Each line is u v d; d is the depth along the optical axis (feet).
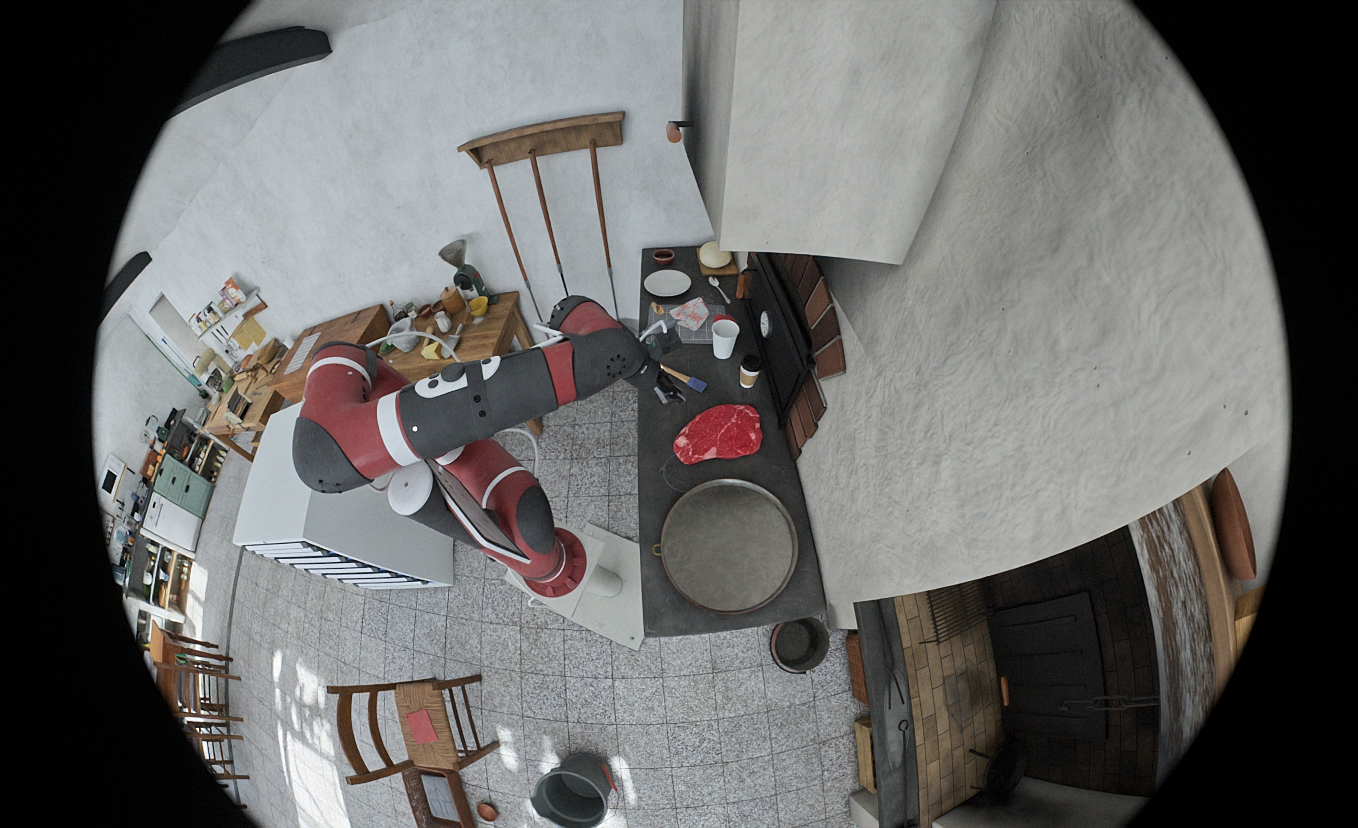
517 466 2.085
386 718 2.960
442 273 4.700
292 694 2.316
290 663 2.739
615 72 2.737
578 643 4.494
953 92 0.620
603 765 3.097
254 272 2.880
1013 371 0.789
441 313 4.627
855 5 0.450
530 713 3.696
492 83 2.483
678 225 4.768
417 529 4.275
